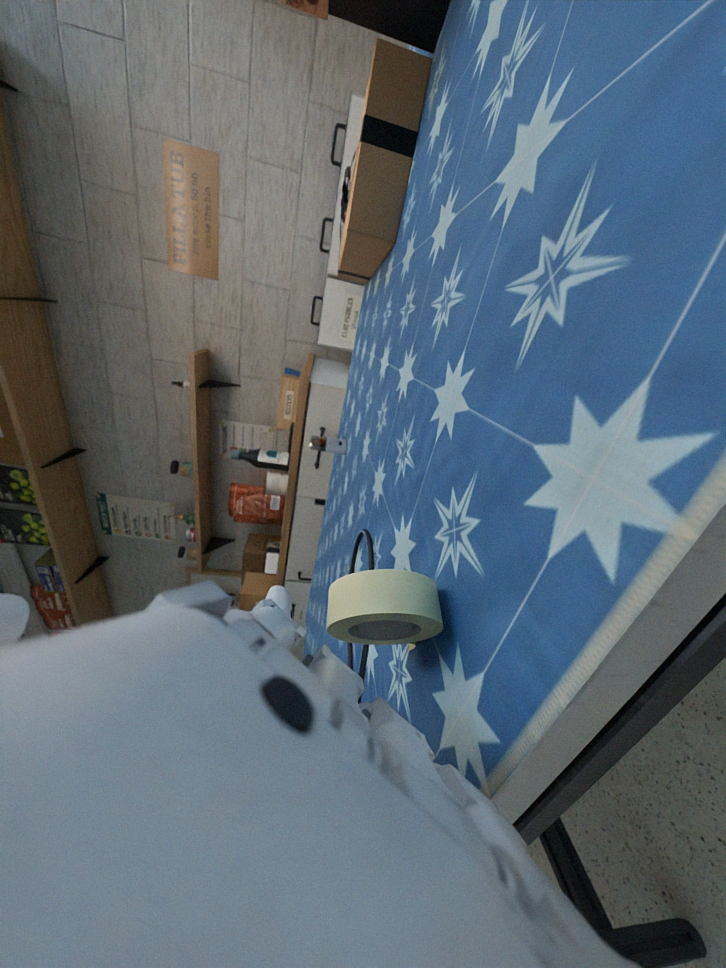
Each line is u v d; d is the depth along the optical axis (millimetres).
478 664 120
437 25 313
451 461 166
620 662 75
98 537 1917
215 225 1260
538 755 93
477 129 191
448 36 287
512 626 105
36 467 1418
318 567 866
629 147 85
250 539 1896
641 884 669
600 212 92
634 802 707
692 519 61
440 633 152
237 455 1359
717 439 59
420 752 63
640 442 73
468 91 216
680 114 72
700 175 67
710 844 575
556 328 104
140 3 975
